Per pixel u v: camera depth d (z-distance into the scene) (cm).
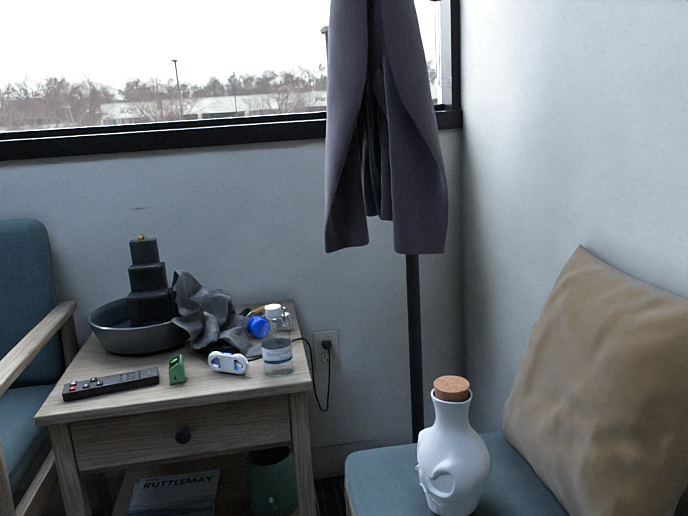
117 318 145.0
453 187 162.3
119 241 151.7
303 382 114.5
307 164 154.5
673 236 81.7
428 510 90.2
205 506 141.7
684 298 78.4
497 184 138.8
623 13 87.6
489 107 138.9
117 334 127.0
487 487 94.7
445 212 124.2
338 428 174.6
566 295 91.2
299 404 117.8
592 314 84.2
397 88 114.0
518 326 135.1
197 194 151.9
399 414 176.7
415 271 142.3
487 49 136.8
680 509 86.2
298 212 157.2
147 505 143.5
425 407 177.5
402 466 101.3
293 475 138.6
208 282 157.9
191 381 117.6
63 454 112.6
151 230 152.3
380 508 91.9
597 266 93.8
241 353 129.2
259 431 118.0
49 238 148.8
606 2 91.3
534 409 91.1
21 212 146.3
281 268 160.1
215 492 146.6
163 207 151.4
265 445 119.7
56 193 146.5
